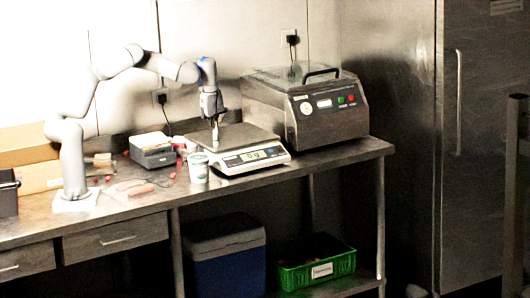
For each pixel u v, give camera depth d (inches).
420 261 191.68
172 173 168.00
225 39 188.51
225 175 168.57
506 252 78.36
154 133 177.35
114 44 177.34
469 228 187.82
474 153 183.59
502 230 192.54
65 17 171.34
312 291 184.33
